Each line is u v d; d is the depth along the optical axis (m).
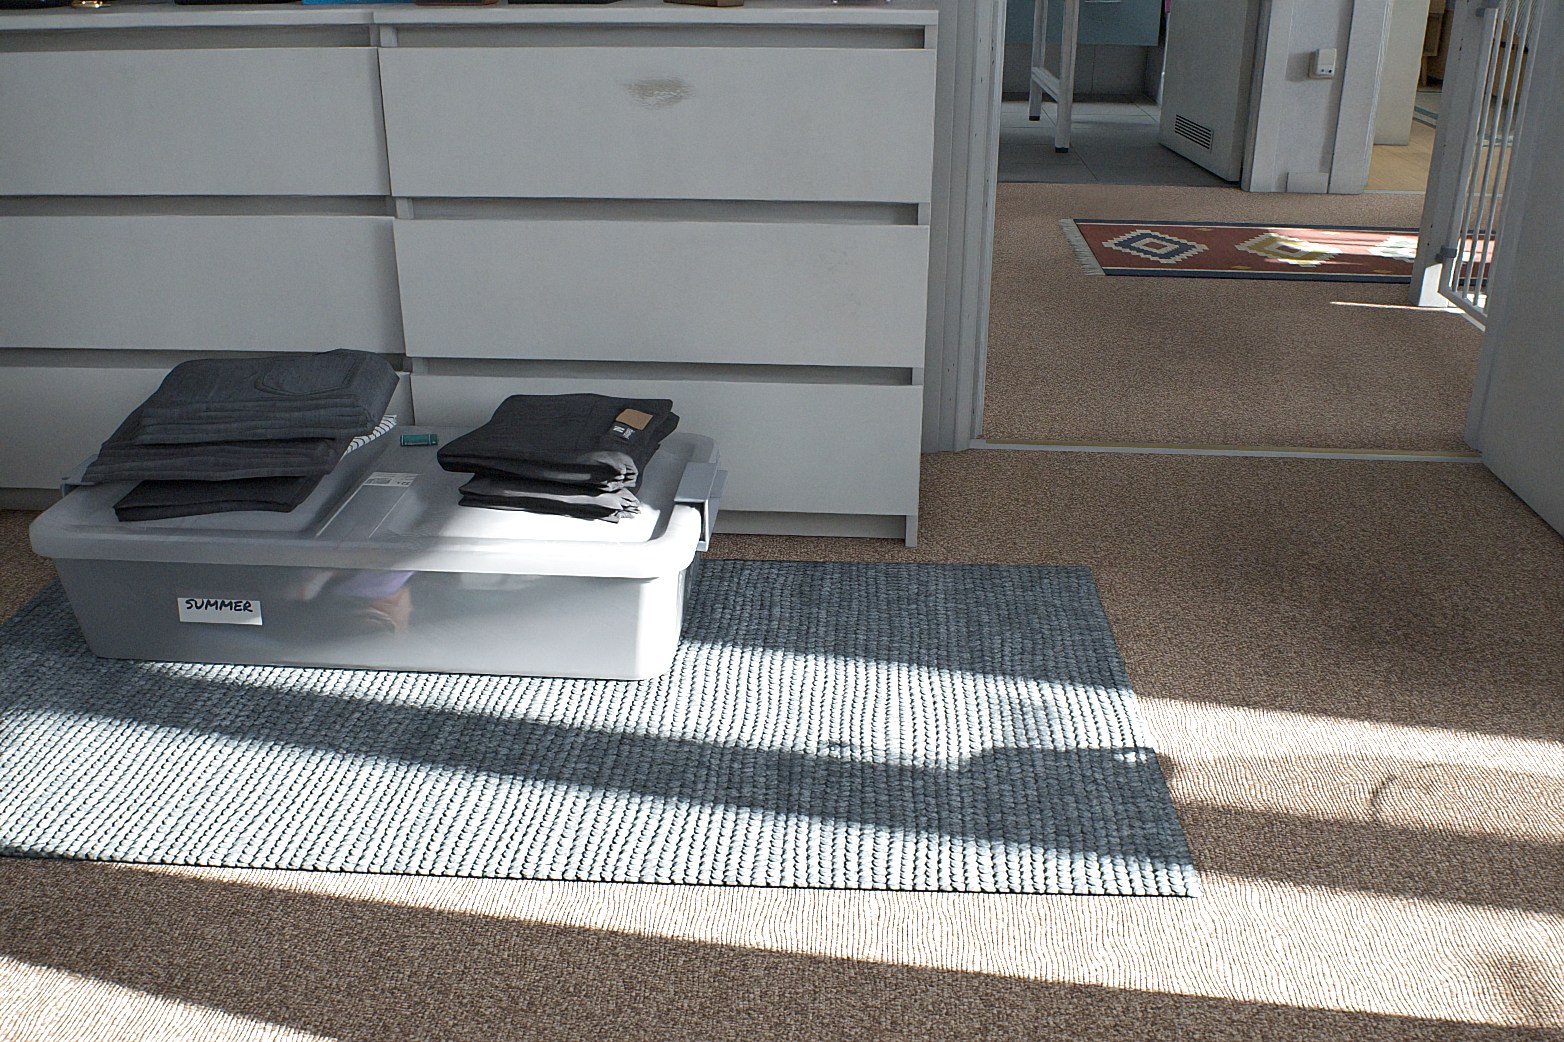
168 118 1.815
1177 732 1.547
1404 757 1.499
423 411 1.947
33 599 1.823
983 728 1.546
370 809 1.403
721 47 1.728
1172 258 3.616
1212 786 1.452
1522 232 2.208
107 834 1.358
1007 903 1.281
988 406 2.553
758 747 1.511
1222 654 1.709
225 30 1.798
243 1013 1.146
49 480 2.040
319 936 1.235
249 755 1.490
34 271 1.912
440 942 1.230
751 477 1.952
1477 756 1.499
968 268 2.222
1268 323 3.074
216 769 1.465
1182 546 1.998
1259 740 1.532
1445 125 3.058
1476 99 2.968
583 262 1.839
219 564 1.715
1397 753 1.506
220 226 1.869
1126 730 1.541
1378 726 1.556
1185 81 5.035
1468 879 1.306
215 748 1.502
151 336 1.938
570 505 1.645
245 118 1.809
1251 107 4.463
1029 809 1.407
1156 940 1.233
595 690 1.620
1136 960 1.210
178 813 1.392
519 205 1.860
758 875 1.310
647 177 1.797
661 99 1.757
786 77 1.736
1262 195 4.462
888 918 1.263
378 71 1.774
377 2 1.852
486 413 1.941
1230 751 1.512
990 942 1.233
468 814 1.397
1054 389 2.644
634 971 1.198
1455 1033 1.123
